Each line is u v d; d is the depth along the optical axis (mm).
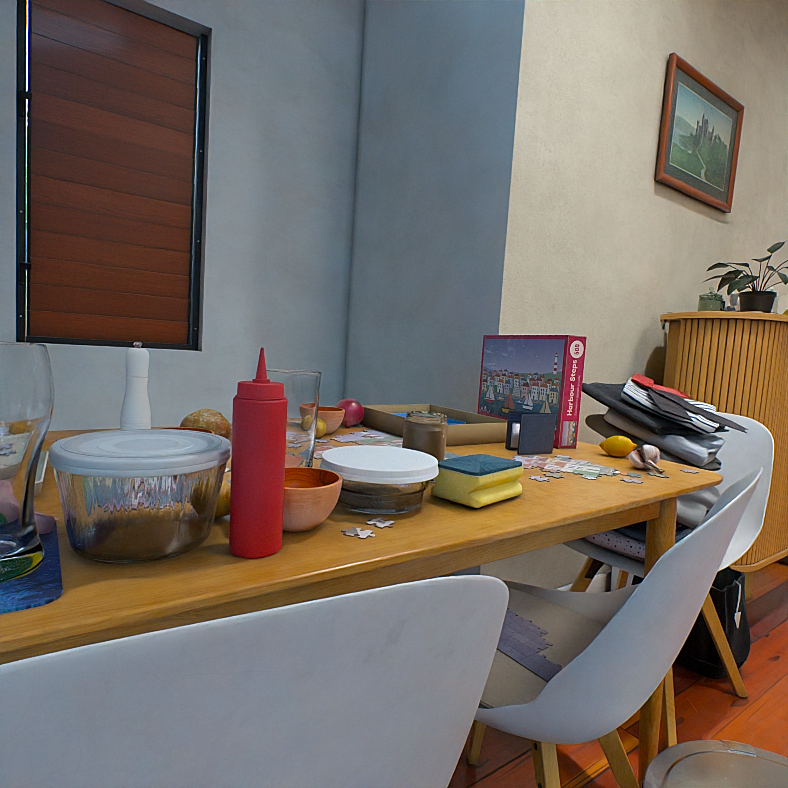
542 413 1158
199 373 2038
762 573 2431
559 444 1211
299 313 2256
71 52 1758
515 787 1135
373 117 2222
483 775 1162
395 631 304
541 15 1577
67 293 1823
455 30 1787
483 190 1672
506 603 382
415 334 1968
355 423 1341
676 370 1895
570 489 842
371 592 283
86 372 1814
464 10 1750
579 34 1685
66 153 1785
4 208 1638
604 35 1759
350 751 322
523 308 1667
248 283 2113
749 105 2422
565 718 600
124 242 1914
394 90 2092
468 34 1733
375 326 2201
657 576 544
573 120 1712
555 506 739
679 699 1471
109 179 1863
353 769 330
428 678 339
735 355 1761
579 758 1229
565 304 1789
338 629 279
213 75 1953
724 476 1550
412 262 1986
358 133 2326
